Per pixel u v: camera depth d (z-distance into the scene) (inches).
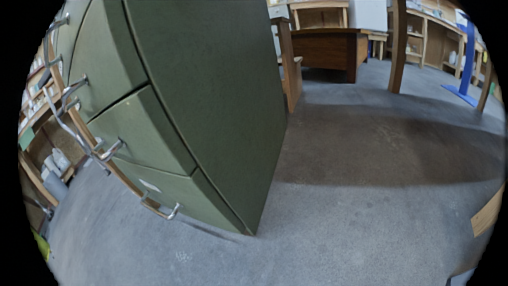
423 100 24.84
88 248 11.08
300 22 79.39
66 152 35.46
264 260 11.09
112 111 4.35
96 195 21.62
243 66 9.61
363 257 9.07
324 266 9.58
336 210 13.25
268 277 9.84
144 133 4.54
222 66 7.31
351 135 21.01
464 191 7.56
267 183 16.15
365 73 44.19
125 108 3.89
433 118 19.12
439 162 12.38
